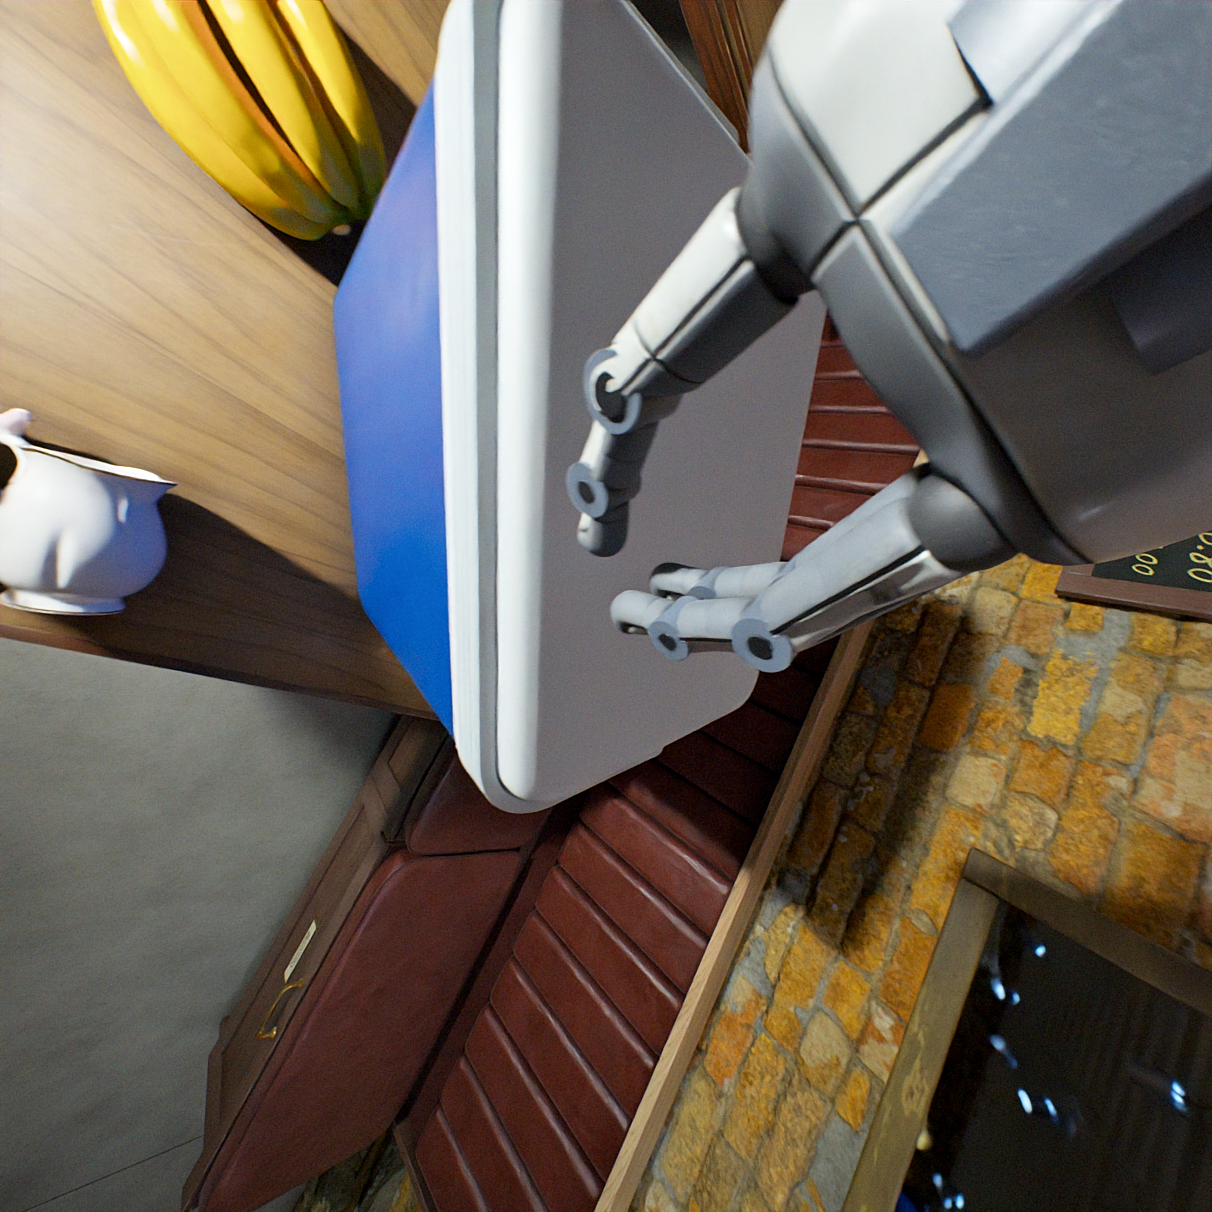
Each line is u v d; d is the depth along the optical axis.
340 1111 0.924
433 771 0.914
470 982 1.167
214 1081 0.976
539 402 0.164
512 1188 0.903
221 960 1.073
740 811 0.965
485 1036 1.053
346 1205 1.319
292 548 0.404
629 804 1.107
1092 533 0.052
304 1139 0.880
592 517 0.136
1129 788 0.735
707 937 0.919
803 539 1.132
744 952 0.975
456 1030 1.131
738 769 0.997
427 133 0.172
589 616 0.211
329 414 0.398
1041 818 0.778
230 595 0.381
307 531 0.408
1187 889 0.655
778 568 0.123
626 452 0.115
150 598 0.347
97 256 0.289
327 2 0.332
